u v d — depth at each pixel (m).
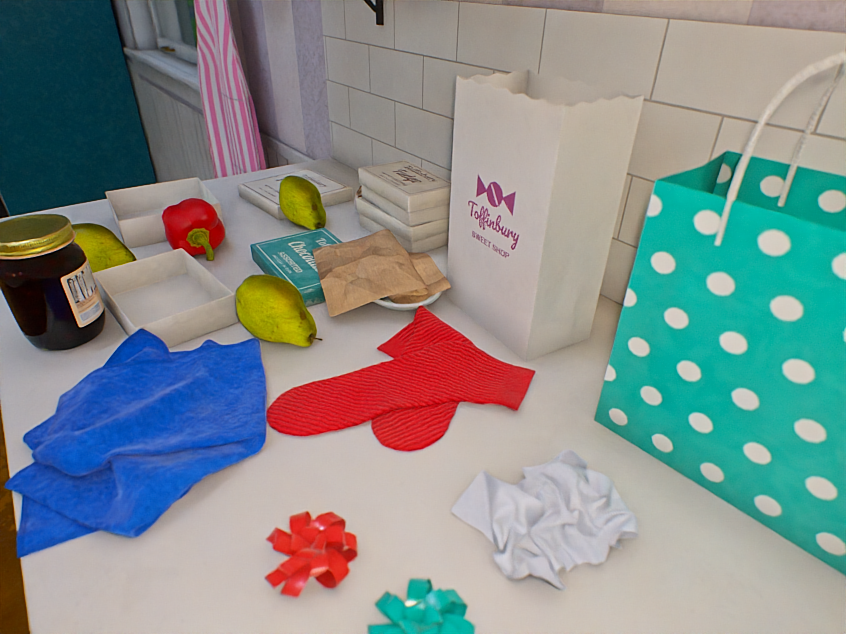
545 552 0.358
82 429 0.443
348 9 0.916
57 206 2.504
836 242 0.301
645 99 0.547
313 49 1.070
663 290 0.390
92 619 0.332
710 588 0.354
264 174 1.039
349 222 0.850
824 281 0.312
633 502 0.410
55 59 2.263
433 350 0.546
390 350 0.561
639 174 0.578
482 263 0.575
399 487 0.419
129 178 2.630
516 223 0.509
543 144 0.449
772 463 0.374
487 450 0.453
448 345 0.552
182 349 0.566
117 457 0.410
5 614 1.224
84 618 0.333
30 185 2.407
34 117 2.308
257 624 0.331
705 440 0.407
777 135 0.463
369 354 0.562
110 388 0.483
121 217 0.852
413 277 0.625
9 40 2.152
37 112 2.306
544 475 0.393
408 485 0.421
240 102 1.316
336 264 0.659
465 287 0.616
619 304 0.653
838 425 0.334
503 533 0.373
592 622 0.335
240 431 0.446
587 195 0.488
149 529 0.386
